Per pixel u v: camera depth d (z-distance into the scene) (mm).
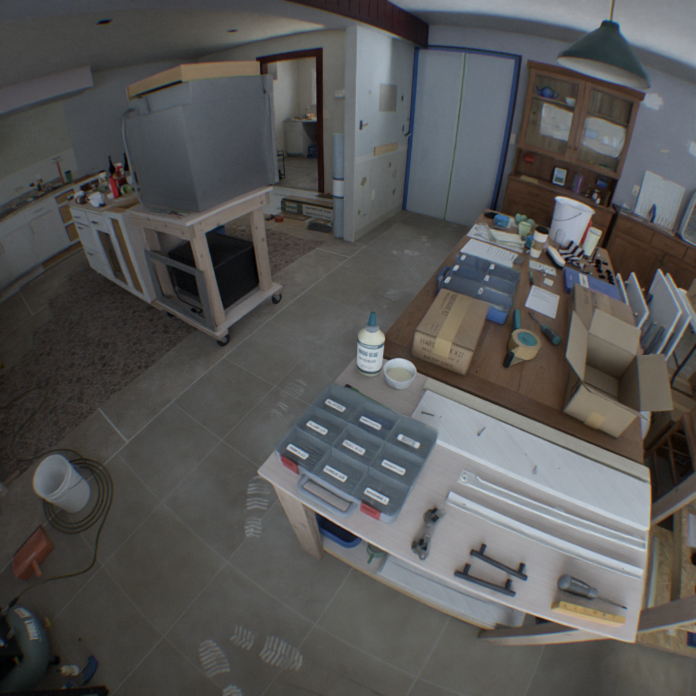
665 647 618
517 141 2947
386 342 1097
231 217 1759
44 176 2991
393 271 2949
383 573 1038
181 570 1123
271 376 1990
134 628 885
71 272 3096
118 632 852
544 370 1007
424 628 997
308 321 2390
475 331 981
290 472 708
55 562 1001
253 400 1849
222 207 1649
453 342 940
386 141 3155
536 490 663
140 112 1354
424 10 2040
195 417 1739
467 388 952
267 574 1158
